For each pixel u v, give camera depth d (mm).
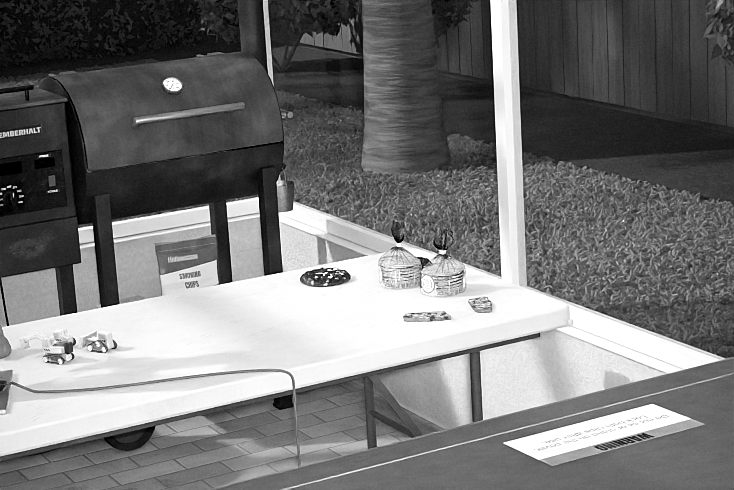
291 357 3591
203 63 5353
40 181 5061
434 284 3946
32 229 5085
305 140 9786
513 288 3990
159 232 5960
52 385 3503
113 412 3348
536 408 2629
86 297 5864
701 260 6915
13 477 5100
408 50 8704
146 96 5179
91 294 5871
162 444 5293
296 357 3589
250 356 3613
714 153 8841
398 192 8408
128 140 5115
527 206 7957
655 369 4316
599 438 2477
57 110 5055
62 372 3581
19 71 13081
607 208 7857
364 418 5413
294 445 5221
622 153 8969
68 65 13242
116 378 3523
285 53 12361
